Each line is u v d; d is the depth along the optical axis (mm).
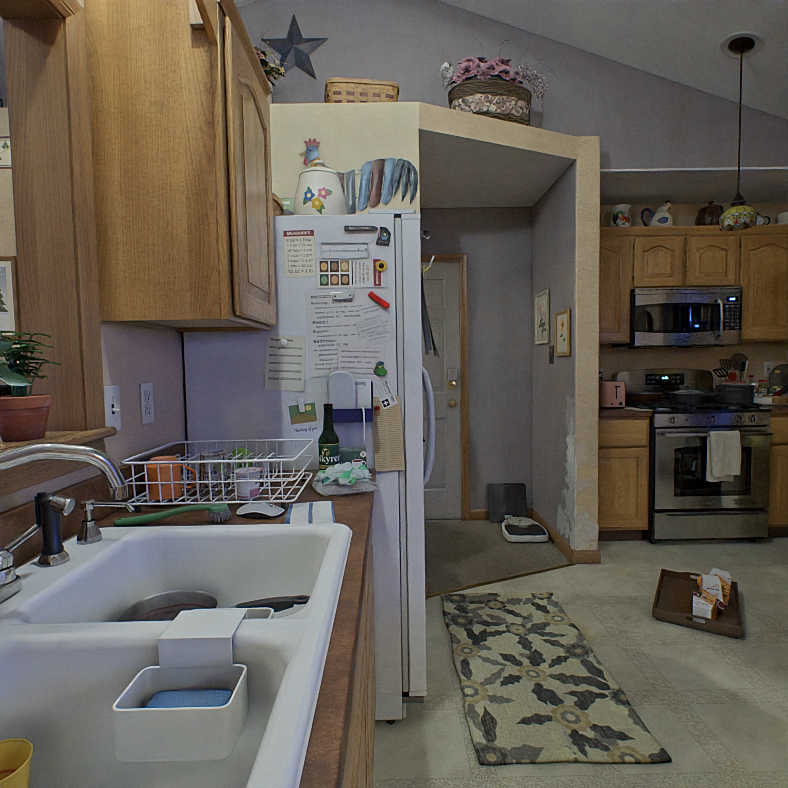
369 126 2541
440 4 3103
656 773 1531
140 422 1381
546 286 3556
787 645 2194
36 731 629
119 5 1151
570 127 3152
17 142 1084
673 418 3278
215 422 1671
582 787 1485
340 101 2628
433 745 1658
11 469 890
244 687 602
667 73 3096
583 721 1745
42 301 1104
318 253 1641
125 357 1308
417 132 2545
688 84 3131
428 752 1628
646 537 3438
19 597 742
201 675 621
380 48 3116
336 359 1661
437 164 3013
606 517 3389
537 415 3826
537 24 3038
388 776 1537
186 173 1174
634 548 3342
